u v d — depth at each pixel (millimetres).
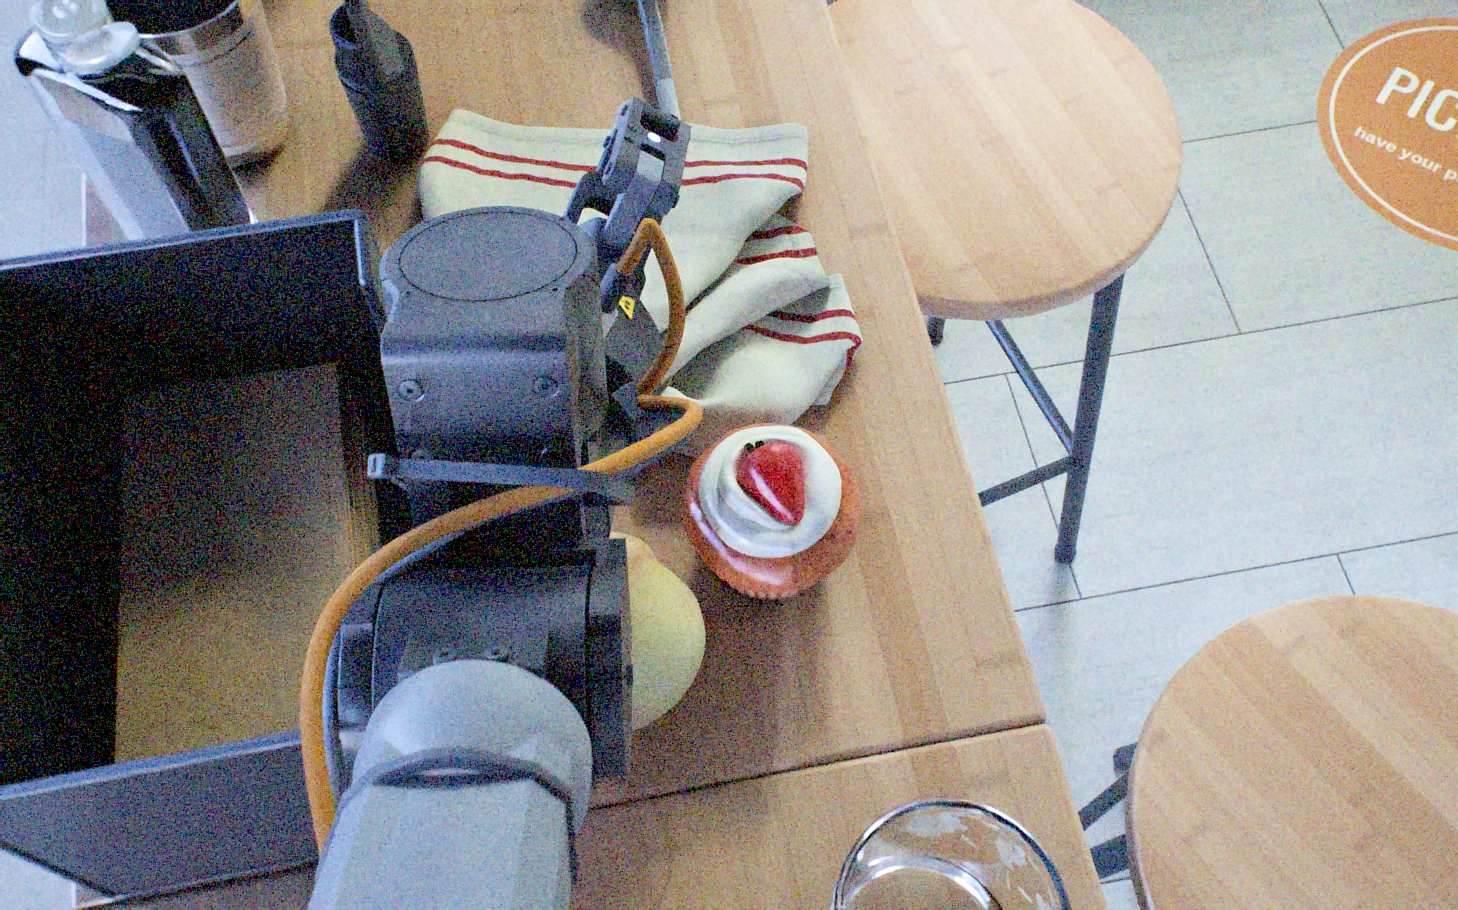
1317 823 832
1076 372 1726
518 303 359
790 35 753
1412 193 1850
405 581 358
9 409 516
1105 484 1656
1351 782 844
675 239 675
